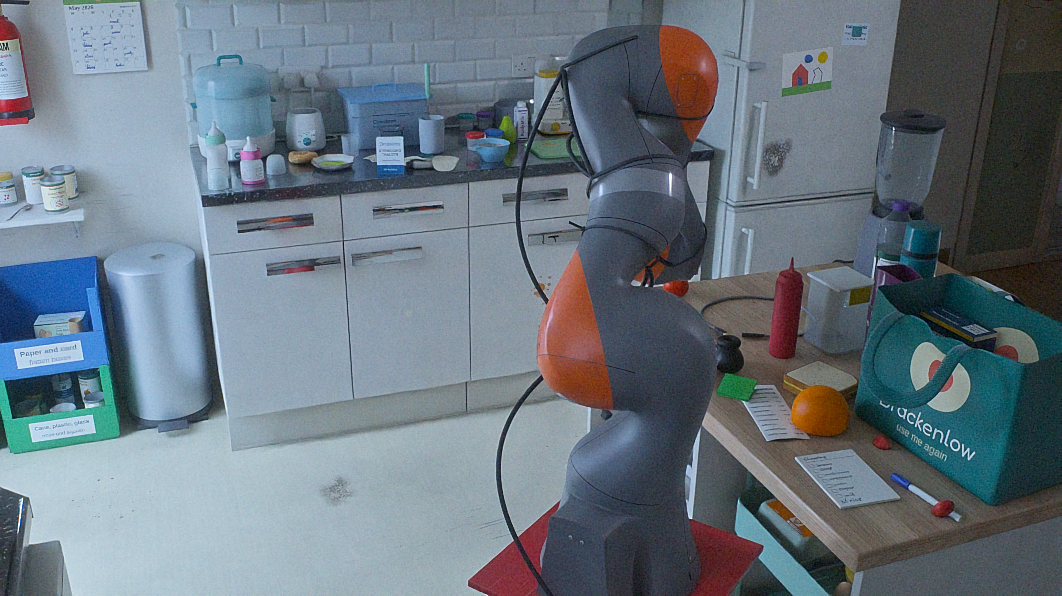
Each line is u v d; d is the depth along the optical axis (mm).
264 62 3441
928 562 1514
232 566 2821
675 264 1764
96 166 3380
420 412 3576
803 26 3355
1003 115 4699
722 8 3430
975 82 4412
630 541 1407
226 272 3084
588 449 1439
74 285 3480
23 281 3411
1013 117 4725
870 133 3618
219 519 3023
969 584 1573
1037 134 4819
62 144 3316
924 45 4241
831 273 2044
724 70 3471
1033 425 1510
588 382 1331
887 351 1725
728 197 3561
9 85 3068
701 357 1335
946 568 1535
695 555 1498
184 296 3366
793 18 3330
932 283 1774
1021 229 5020
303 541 2933
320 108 3567
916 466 1657
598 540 1362
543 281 3488
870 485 1596
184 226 3560
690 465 2445
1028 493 1577
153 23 3276
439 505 3112
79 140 3330
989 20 4313
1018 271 5012
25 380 3540
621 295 1344
